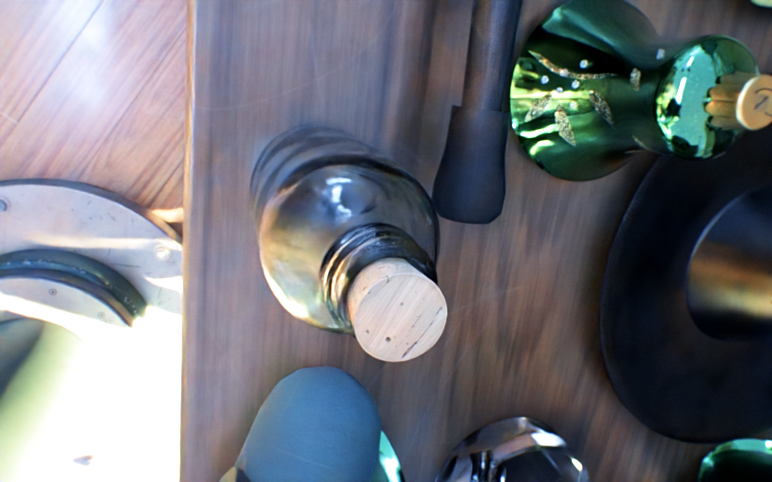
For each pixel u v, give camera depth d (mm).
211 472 202
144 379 814
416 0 172
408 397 215
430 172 190
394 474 203
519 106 183
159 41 805
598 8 177
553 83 173
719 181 223
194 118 165
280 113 171
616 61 159
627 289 221
